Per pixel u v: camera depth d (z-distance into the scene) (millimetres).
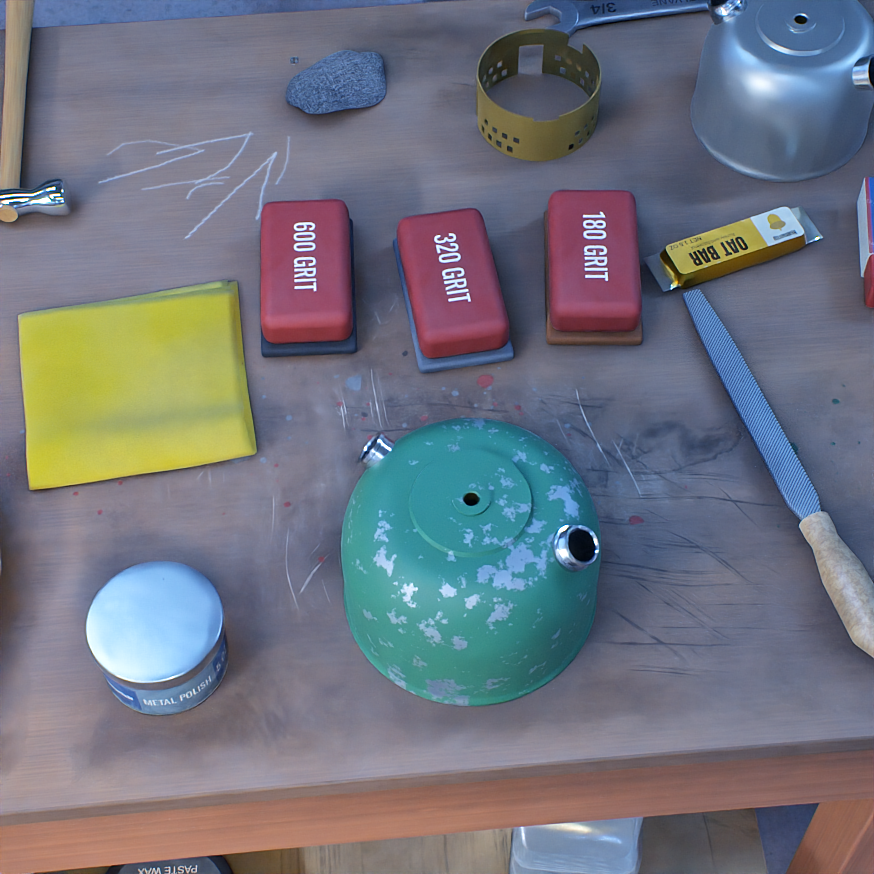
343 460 1128
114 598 1014
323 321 1148
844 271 1209
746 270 1210
